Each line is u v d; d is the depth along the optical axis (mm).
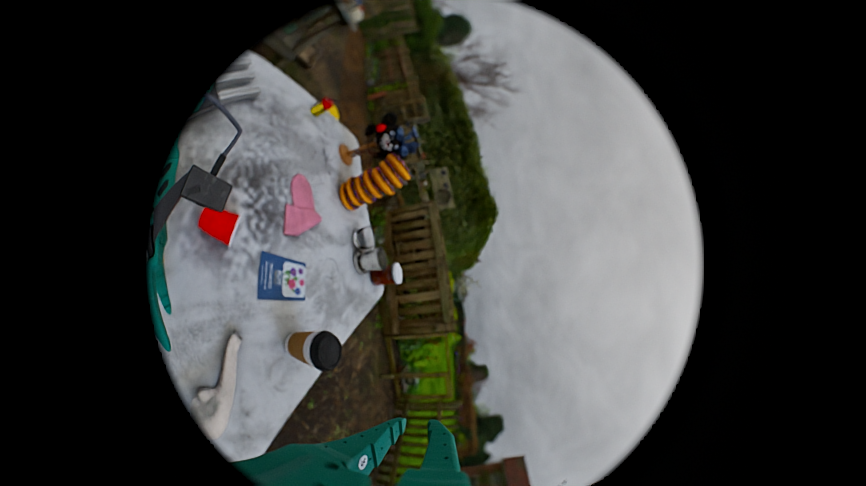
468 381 12893
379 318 2043
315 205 302
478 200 4084
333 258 365
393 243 2318
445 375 1783
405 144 417
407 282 2134
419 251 2192
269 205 174
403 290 2144
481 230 5226
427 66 2601
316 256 301
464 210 4212
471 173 3722
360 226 536
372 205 2358
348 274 426
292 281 223
